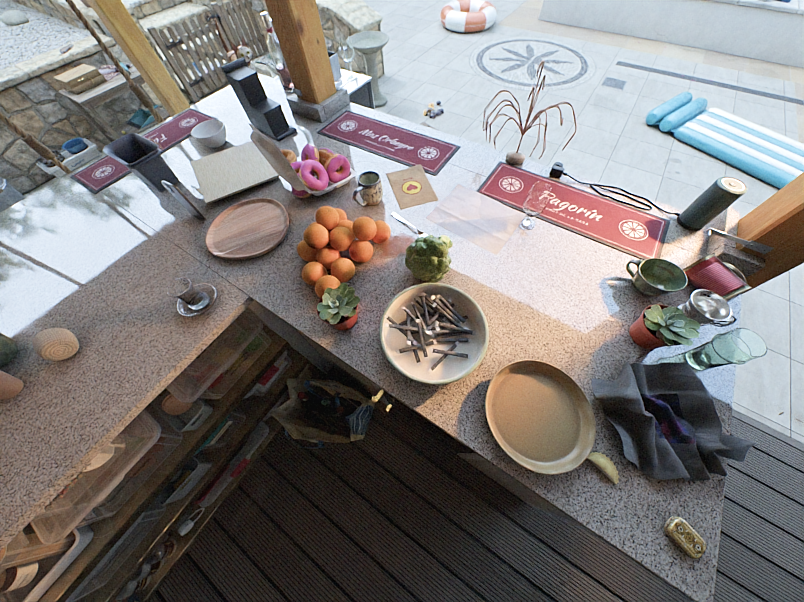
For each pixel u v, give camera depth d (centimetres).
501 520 127.9
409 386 69.1
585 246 88.6
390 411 153.2
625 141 265.5
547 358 71.2
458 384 68.9
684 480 57.4
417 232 93.1
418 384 69.2
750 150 236.3
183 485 110.9
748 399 149.1
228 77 113.7
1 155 239.1
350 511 131.8
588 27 402.2
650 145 261.2
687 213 88.4
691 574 50.3
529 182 103.8
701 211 84.6
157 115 147.2
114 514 88.2
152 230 99.3
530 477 58.8
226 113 138.0
